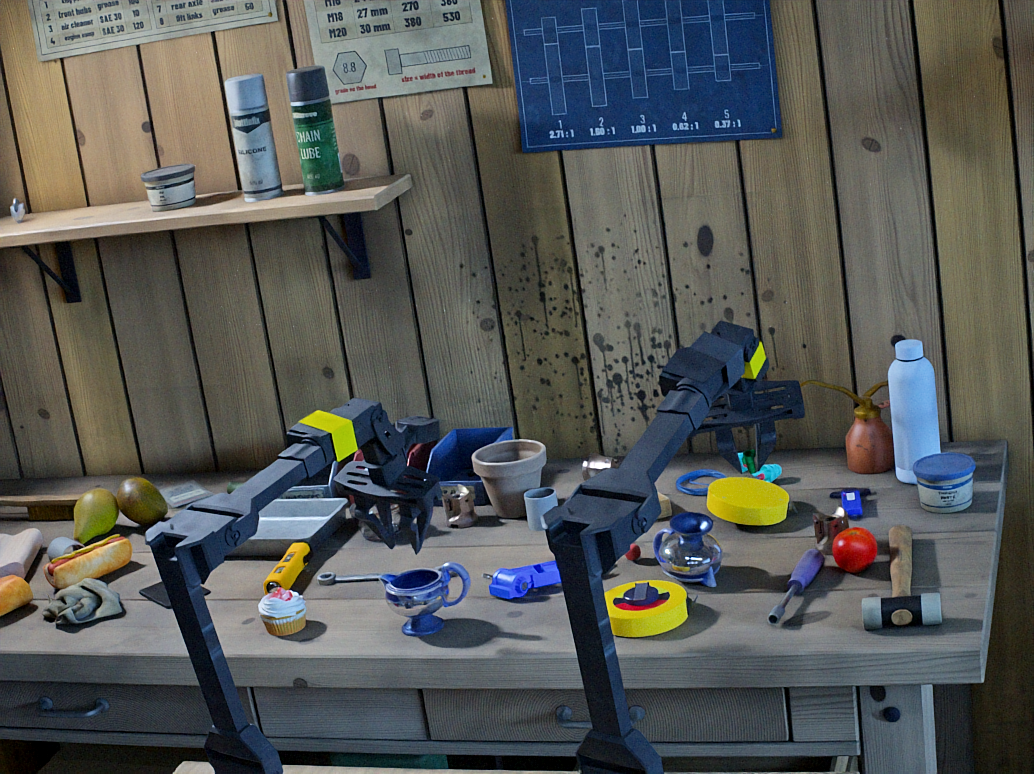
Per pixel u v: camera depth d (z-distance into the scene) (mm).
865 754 2372
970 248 2821
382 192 2924
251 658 2537
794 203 2880
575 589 1997
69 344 3346
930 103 2766
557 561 1996
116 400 3356
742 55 2824
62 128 3207
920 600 2298
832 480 2843
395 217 3081
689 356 2155
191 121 3130
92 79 3158
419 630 2520
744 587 2513
